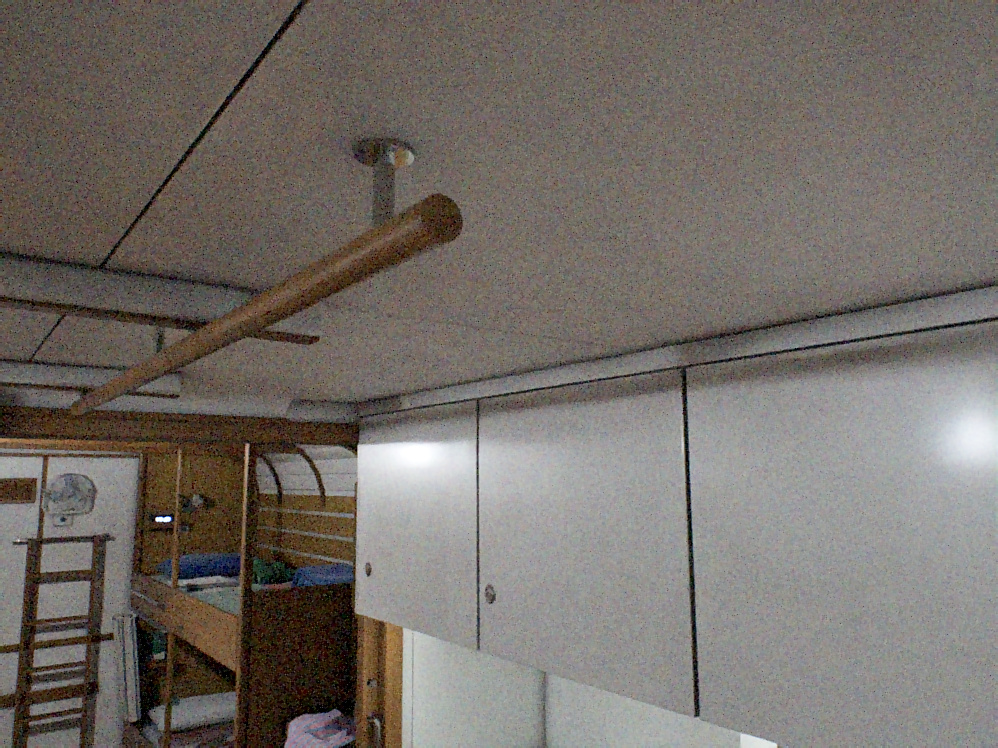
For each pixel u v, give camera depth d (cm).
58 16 33.8
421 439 178.3
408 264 73.4
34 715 401.4
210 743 388.7
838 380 96.1
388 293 84.8
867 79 39.7
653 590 117.9
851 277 79.3
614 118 43.8
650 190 54.9
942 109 43.0
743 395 107.4
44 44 36.0
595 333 109.2
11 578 409.6
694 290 84.4
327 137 46.0
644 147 47.7
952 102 42.2
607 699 212.9
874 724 89.2
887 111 43.2
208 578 411.7
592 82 39.8
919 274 78.3
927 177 52.8
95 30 34.9
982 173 52.2
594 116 43.6
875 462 91.5
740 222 61.9
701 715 108.9
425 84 39.9
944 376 85.9
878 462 91.2
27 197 55.4
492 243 67.0
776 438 102.6
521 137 46.2
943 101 42.1
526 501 144.9
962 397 84.2
